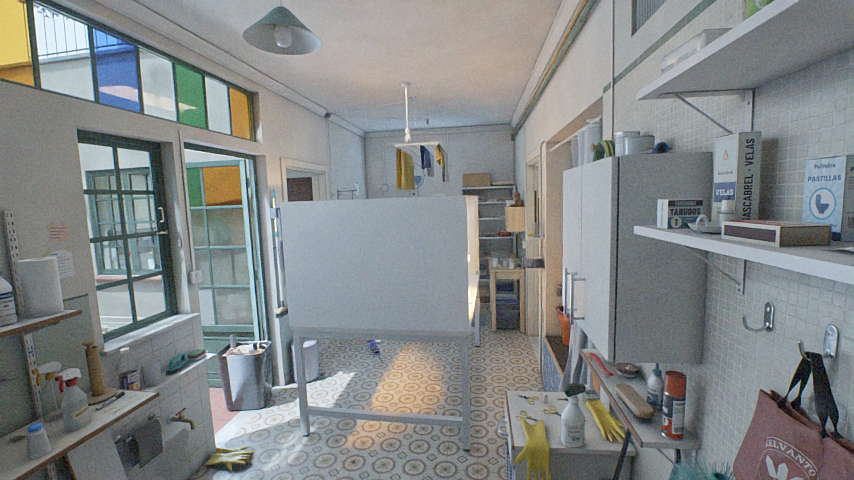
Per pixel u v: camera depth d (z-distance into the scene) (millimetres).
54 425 1414
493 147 5701
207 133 2491
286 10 1230
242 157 3023
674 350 936
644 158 896
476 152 5745
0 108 1369
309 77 3201
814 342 603
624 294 938
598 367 1379
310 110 4056
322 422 2823
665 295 924
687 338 928
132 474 1880
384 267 2379
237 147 2807
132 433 1892
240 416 2929
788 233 460
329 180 4556
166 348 2125
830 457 538
